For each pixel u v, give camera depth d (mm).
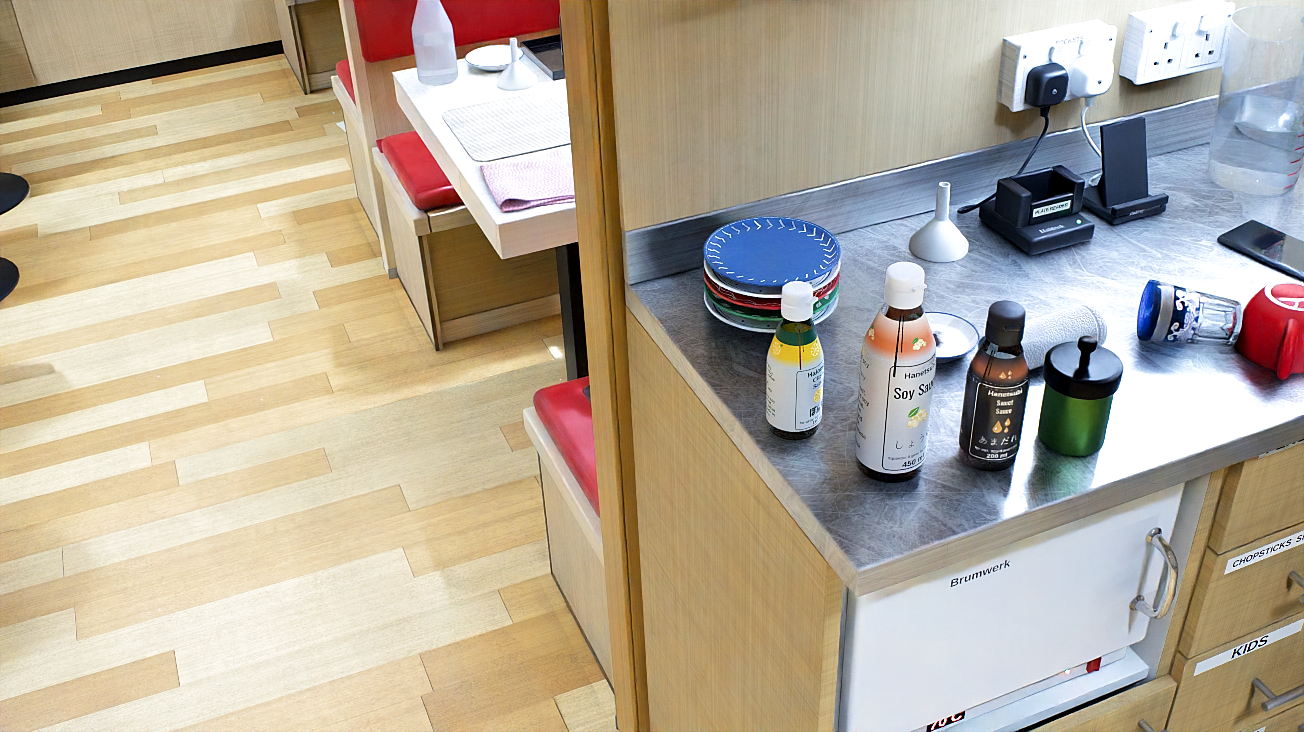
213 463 2737
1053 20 1562
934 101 1556
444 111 2468
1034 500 1177
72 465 2751
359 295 3284
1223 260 1512
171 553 2507
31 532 2574
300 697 2193
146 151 4079
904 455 1181
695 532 1517
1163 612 1376
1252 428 1249
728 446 1338
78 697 2208
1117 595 1400
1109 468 1209
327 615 2353
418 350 3063
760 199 1532
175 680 2234
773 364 1222
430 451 2741
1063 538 1305
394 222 3168
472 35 3034
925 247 1537
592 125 1429
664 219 1494
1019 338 1141
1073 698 1490
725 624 1498
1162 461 1214
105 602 2401
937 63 1529
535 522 2541
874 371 1141
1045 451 1234
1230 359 1346
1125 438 1245
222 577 2446
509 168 2224
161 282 3384
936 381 1336
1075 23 1578
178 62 4609
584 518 1992
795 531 1224
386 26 2943
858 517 1169
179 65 4616
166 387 2980
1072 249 1547
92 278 3419
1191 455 1221
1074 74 1564
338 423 2837
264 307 3256
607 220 1502
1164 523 1364
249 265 3438
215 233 3597
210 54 4639
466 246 2962
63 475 2723
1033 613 1354
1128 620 1437
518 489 2626
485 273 3018
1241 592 1453
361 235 3548
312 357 3058
